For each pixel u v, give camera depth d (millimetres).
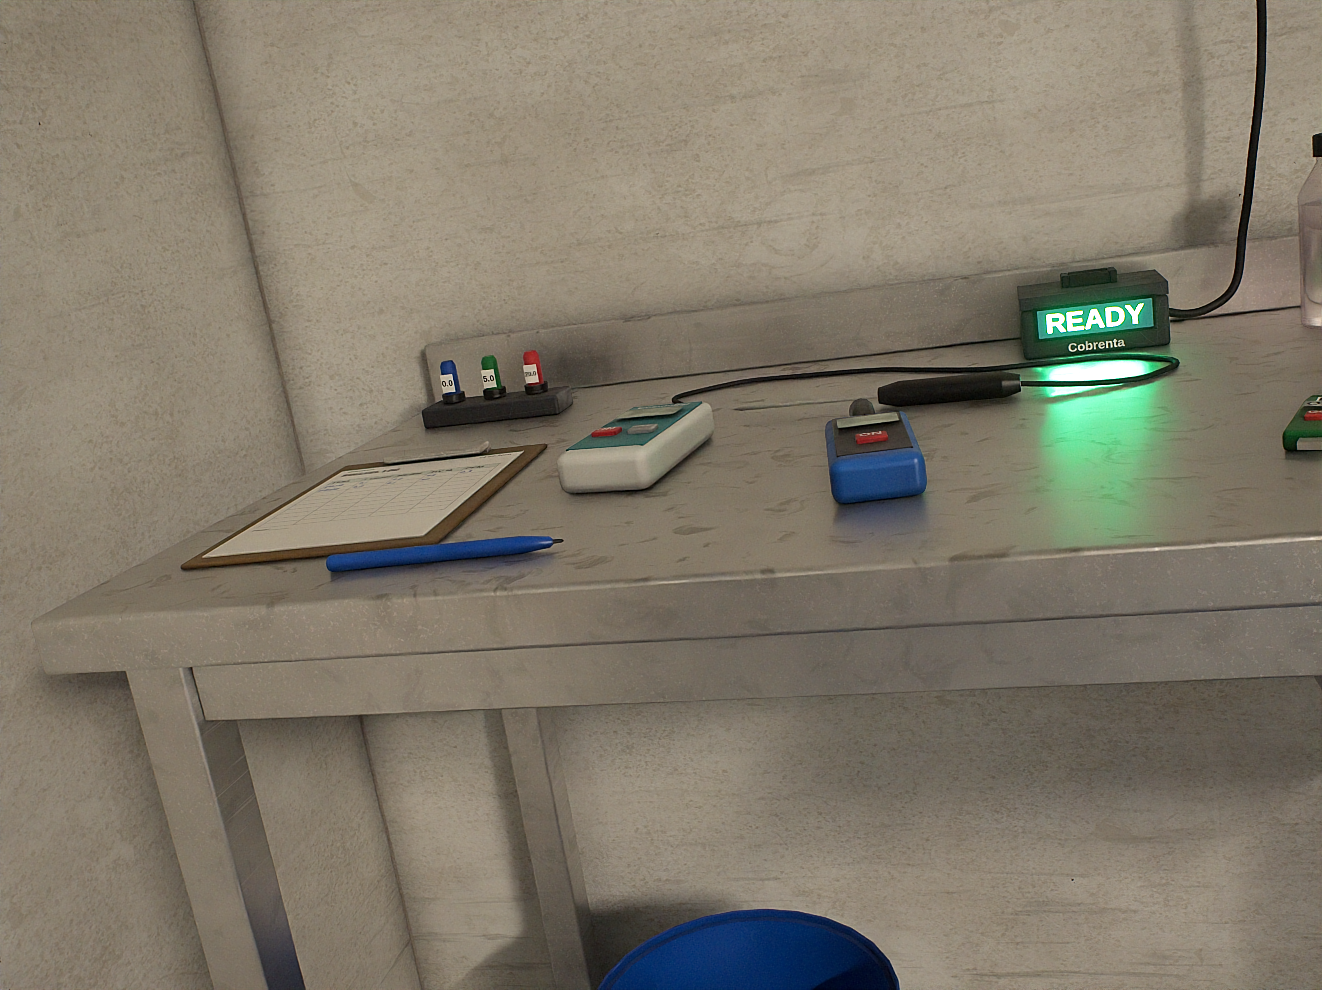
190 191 1215
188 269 1202
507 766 1408
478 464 935
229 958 808
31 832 959
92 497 1052
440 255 1258
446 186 1237
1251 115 1054
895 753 1292
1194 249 1069
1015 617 592
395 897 1481
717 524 704
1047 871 1288
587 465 807
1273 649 605
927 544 615
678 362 1203
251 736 1237
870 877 1338
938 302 1130
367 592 682
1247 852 1232
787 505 720
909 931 1345
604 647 691
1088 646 626
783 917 1160
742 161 1163
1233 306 1073
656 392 1146
